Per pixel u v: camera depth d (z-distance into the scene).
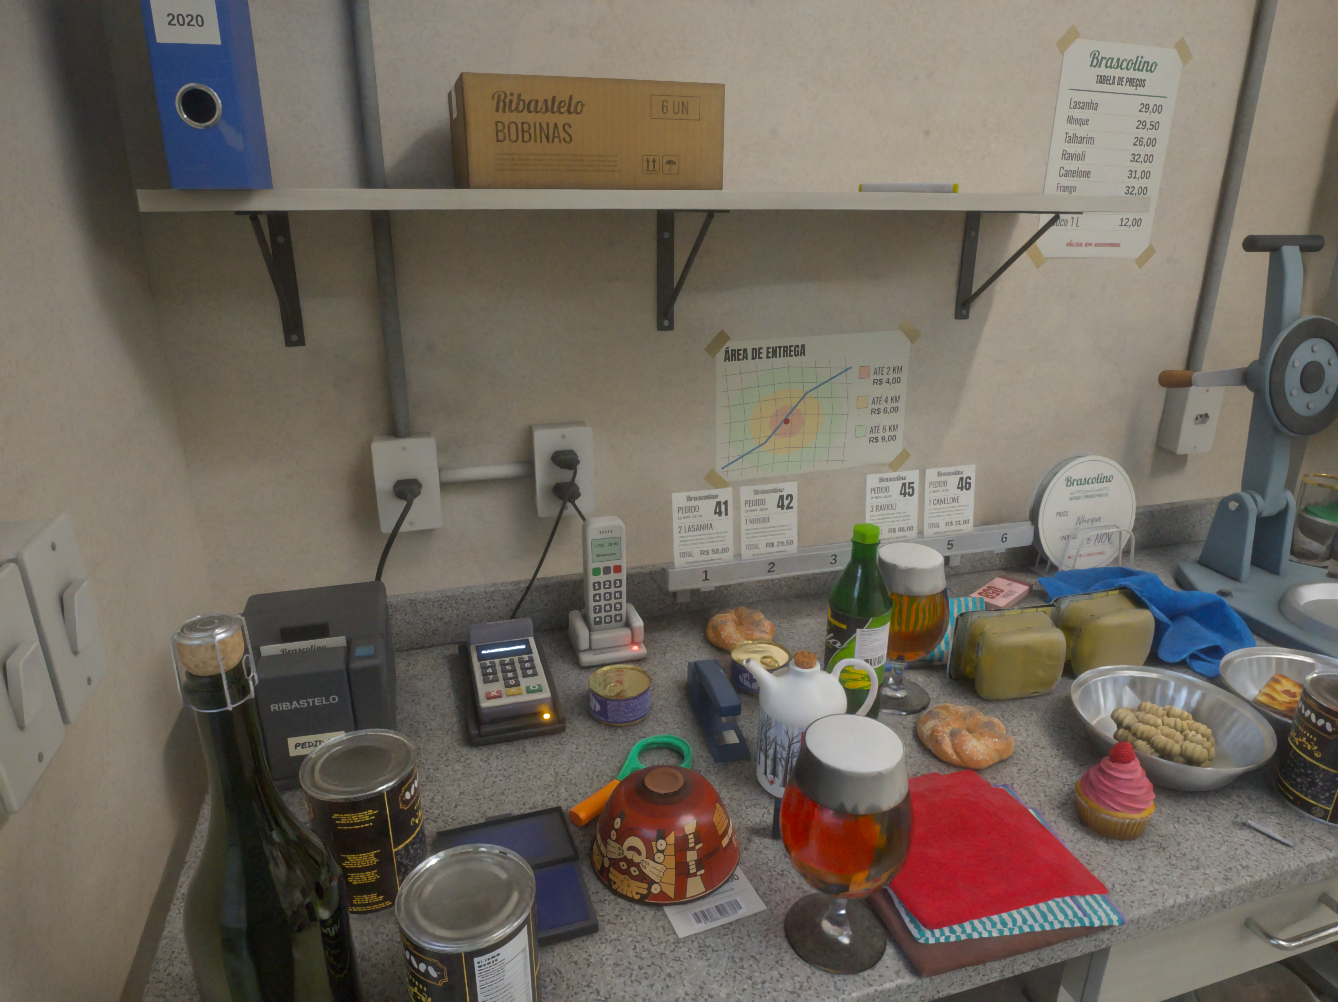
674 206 0.828
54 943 0.554
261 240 0.806
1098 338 1.309
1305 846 0.726
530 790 0.799
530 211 1.007
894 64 1.076
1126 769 0.728
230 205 0.718
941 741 0.837
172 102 0.656
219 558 1.034
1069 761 0.841
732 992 0.593
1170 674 0.918
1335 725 0.729
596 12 0.957
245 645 0.802
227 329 0.954
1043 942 0.625
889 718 0.913
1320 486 1.238
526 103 0.785
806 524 1.265
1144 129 1.210
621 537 0.997
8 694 0.443
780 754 0.770
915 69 1.086
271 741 0.771
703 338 1.122
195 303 0.936
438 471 1.078
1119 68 1.167
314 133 0.916
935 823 0.725
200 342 0.950
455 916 0.516
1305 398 1.112
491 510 1.115
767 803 0.783
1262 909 0.767
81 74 0.760
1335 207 1.362
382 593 0.916
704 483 1.193
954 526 1.117
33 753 0.463
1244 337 1.396
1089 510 1.241
